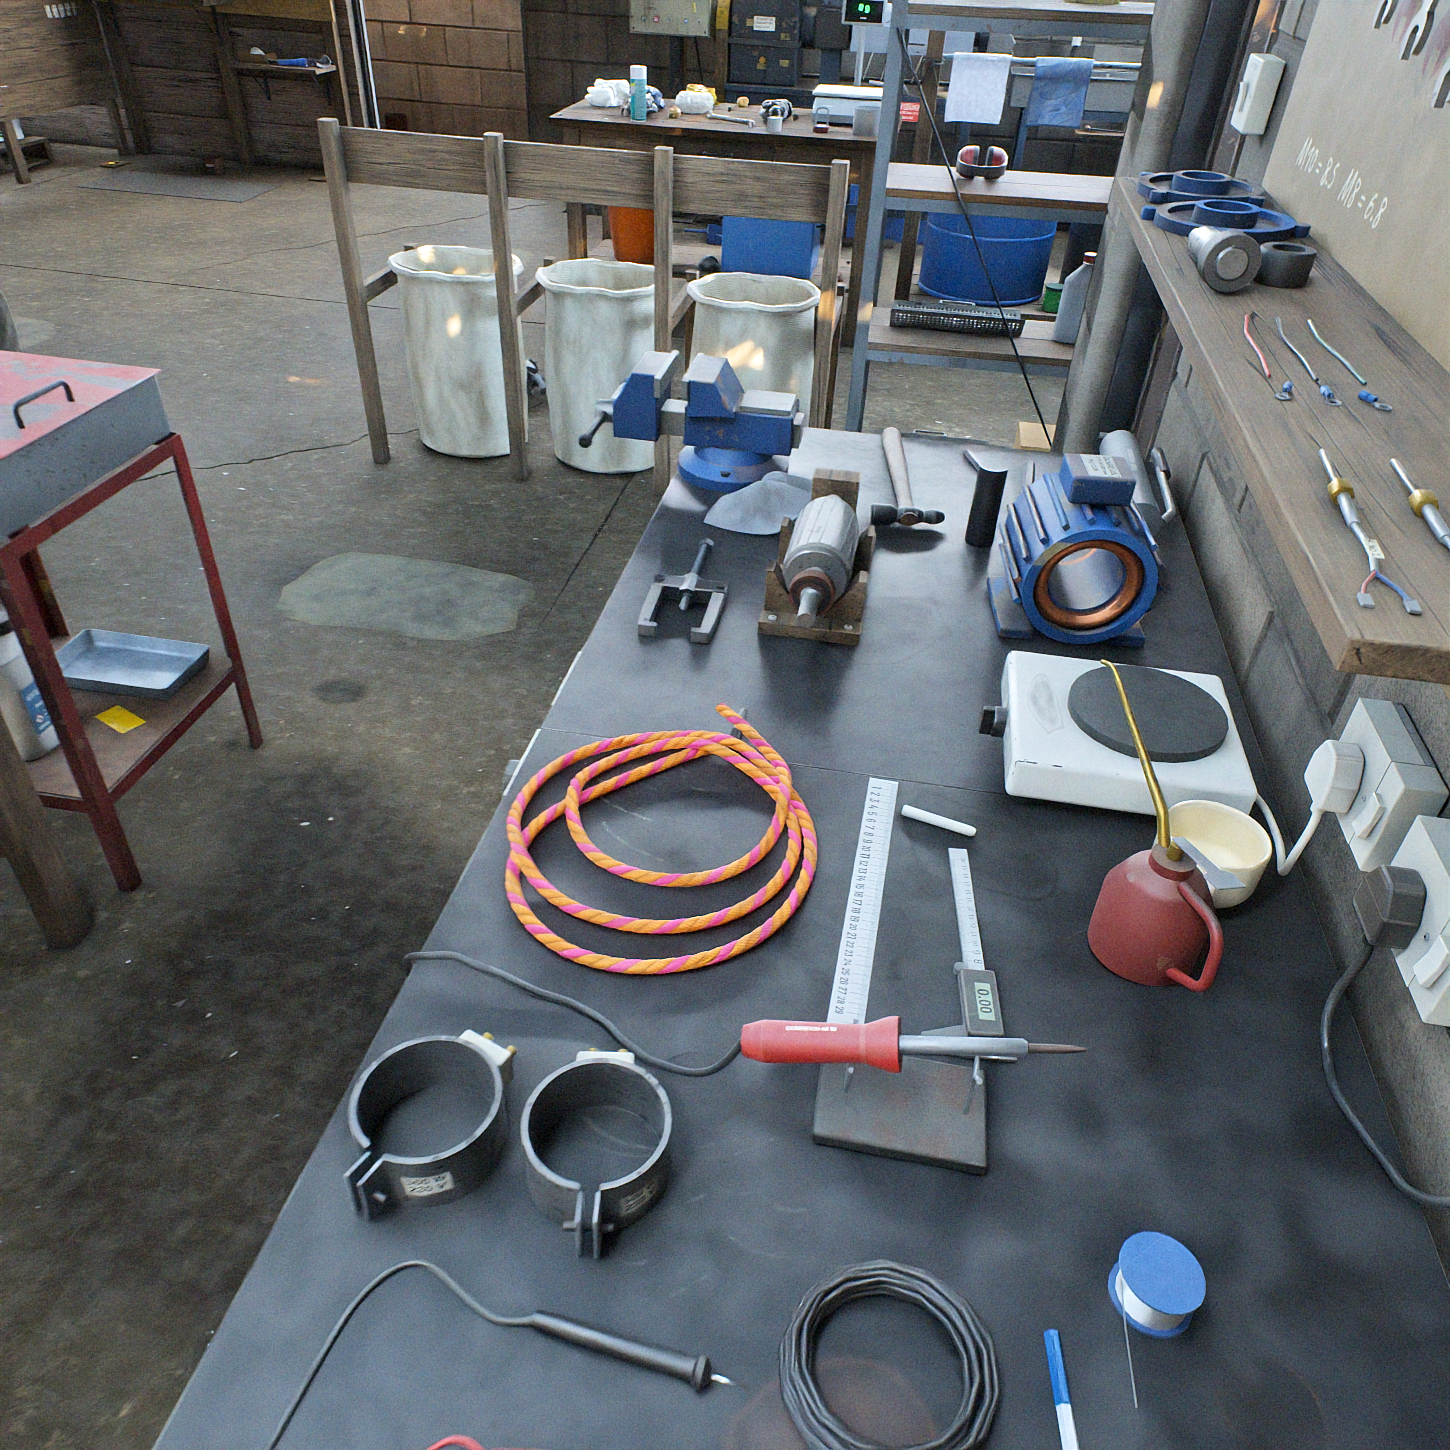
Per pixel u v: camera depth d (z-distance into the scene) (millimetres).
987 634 1336
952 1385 658
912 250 5220
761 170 3033
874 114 4421
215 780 2389
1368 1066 852
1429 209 976
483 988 878
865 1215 738
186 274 5338
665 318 3266
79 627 2848
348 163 3223
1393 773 850
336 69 6899
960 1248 723
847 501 1453
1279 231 1215
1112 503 1250
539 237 6195
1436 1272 726
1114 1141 790
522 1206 735
